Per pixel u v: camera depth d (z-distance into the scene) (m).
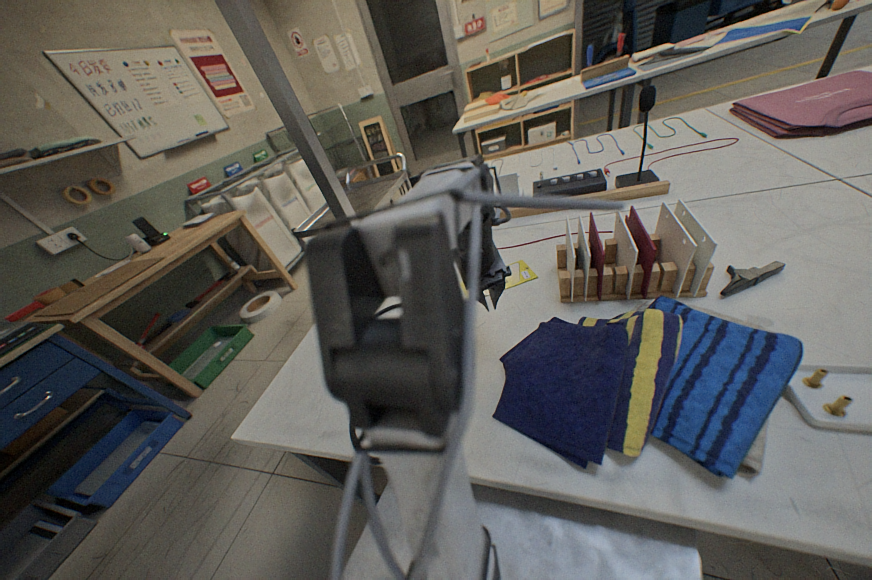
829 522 0.306
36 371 1.294
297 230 1.267
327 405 0.586
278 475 1.340
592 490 0.370
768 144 0.842
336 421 0.551
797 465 0.341
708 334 0.413
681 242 0.509
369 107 3.691
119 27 2.144
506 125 3.473
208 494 1.374
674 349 0.397
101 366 1.460
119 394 1.809
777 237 0.588
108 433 1.729
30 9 1.799
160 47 2.339
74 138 1.760
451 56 3.175
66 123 1.877
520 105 2.142
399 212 0.203
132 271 1.736
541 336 0.528
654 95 0.735
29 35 1.786
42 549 1.292
